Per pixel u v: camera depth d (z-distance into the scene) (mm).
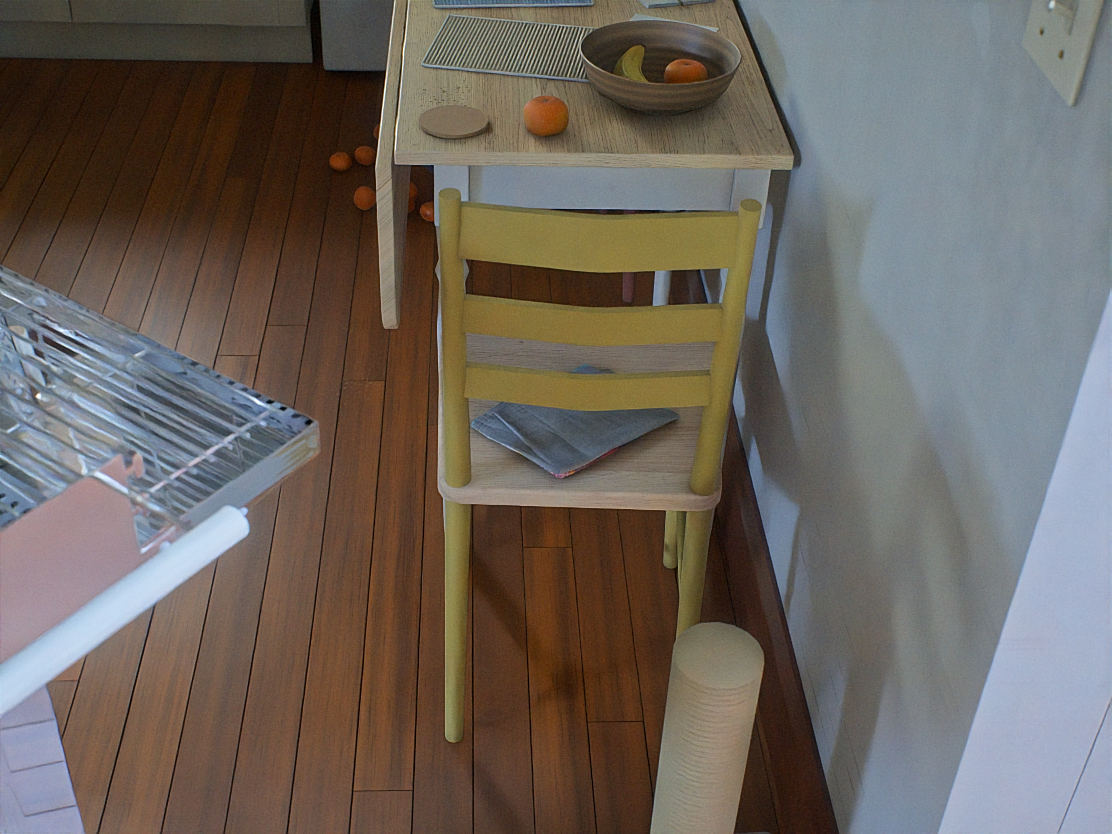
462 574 1882
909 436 1468
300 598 2271
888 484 1541
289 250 3127
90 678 2120
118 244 3119
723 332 1631
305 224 3220
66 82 3770
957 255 1325
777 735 1997
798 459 1961
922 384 1427
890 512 1534
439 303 2108
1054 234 1106
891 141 1533
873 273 1600
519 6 2323
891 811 1528
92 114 3624
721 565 2371
